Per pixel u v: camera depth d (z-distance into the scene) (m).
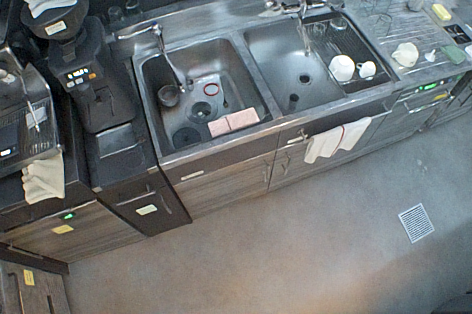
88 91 0.828
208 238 1.754
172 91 1.392
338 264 1.686
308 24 1.301
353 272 1.664
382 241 1.735
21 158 0.867
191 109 1.383
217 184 1.349
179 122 1.349
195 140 1.303
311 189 1.877
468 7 1.448
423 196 1.848
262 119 1.089
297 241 1.746
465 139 2.030
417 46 1.266
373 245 1.726
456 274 1.625
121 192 1.080
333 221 1.792
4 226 0.954
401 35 1.295
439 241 1.720
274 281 1.652
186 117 1.361
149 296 1.610
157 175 1.071
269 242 1.745
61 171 0.884
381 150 1.987
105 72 0.893
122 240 1.561
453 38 1.352
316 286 1.636
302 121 1.113
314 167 1.648
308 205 1.835
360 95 1.135
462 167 1.933
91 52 0.789
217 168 1.209
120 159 1.017
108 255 1.701
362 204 1.834
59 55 0.787
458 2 1.447
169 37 1.217
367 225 1.778
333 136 1.191
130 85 1.106
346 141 1.321
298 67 1.481
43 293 1.279
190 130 1.324
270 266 1.687
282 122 1.082
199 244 1.739
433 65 1.220
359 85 1.432
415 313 1.543
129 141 1.048
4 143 0.836
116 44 1.138
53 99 0.886
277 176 1.549
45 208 0.964
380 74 1.270
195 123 1.348
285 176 1.596
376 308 1.570
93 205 1.085
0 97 0.826
